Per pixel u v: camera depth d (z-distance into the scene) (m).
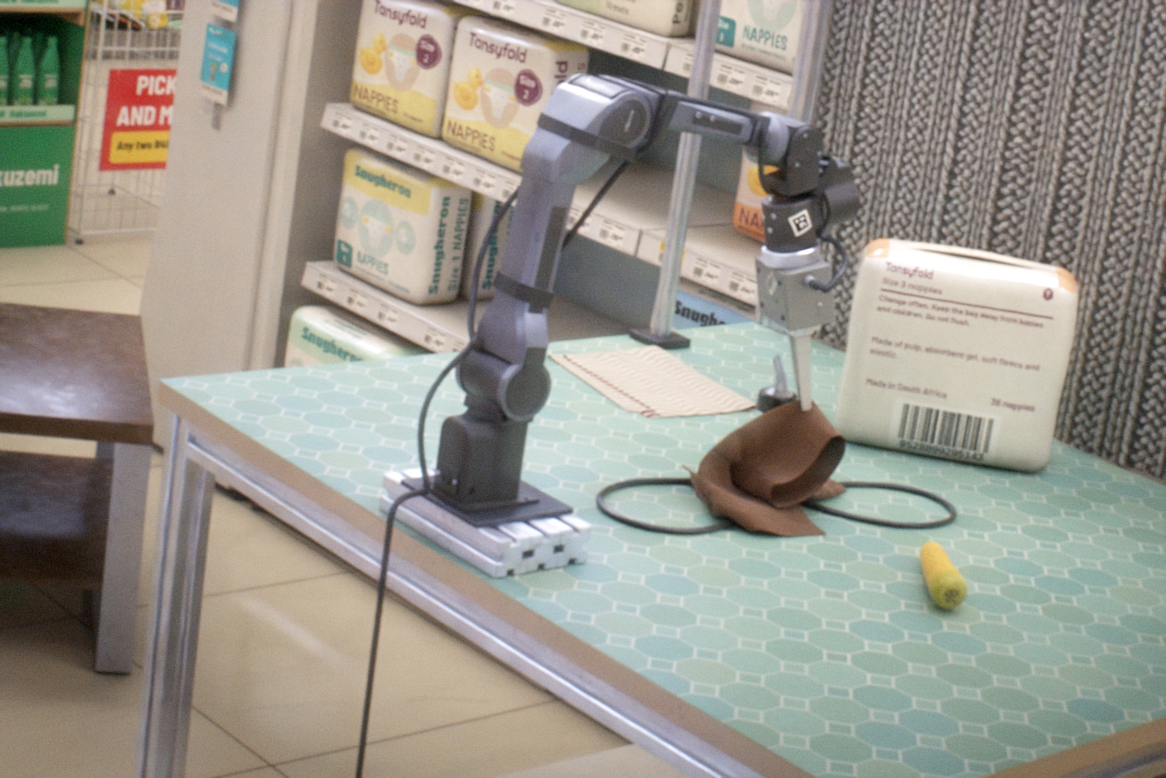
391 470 2.647
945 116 3.274
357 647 4.228
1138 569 2.678
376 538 2.506
